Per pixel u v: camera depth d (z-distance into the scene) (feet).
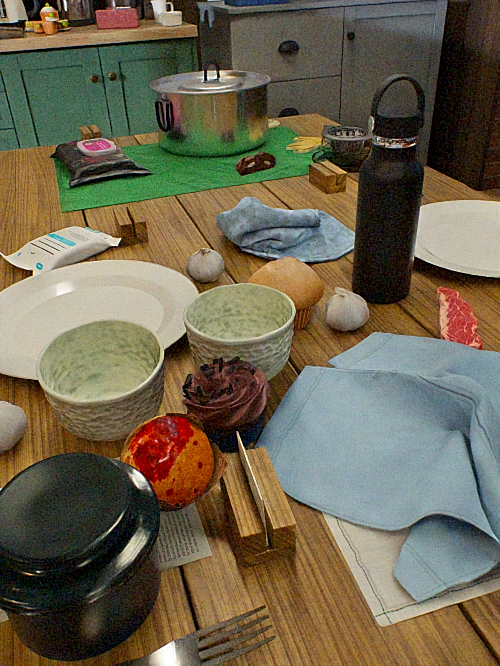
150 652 1.200
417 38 9.077
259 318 2.037
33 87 7.628
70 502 1.167
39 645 1.156
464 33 9.908
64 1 8.105
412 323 2.218
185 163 4.039
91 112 7.994
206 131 4.014
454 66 10.322
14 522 1.125
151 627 1.245
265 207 2.628
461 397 1.622
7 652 1.212
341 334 2.173
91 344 1.806
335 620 1.242
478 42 9.641
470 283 2.464
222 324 2.045
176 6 9.355
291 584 1.317
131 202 3.454
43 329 2.240
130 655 1.196
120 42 7.554
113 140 4.677
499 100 9.573
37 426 1.803
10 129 7.770
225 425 1.575
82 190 3.659
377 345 2.067
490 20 9.293
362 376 1.873
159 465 1.354
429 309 2.299
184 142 4.096
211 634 1.227
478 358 1.857
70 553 1.053
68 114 7.932
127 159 3.811
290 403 1.834
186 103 3.935
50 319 2.302
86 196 3.561
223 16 8.251
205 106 3.922
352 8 8.492
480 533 1.378
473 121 10.158
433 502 1.359
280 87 8.741
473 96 10.027
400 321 2.233
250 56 8.369
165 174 3.868
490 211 2.983
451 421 1.699
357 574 1.329
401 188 2.071
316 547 1.397
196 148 4.089
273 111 8.895
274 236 2.682
